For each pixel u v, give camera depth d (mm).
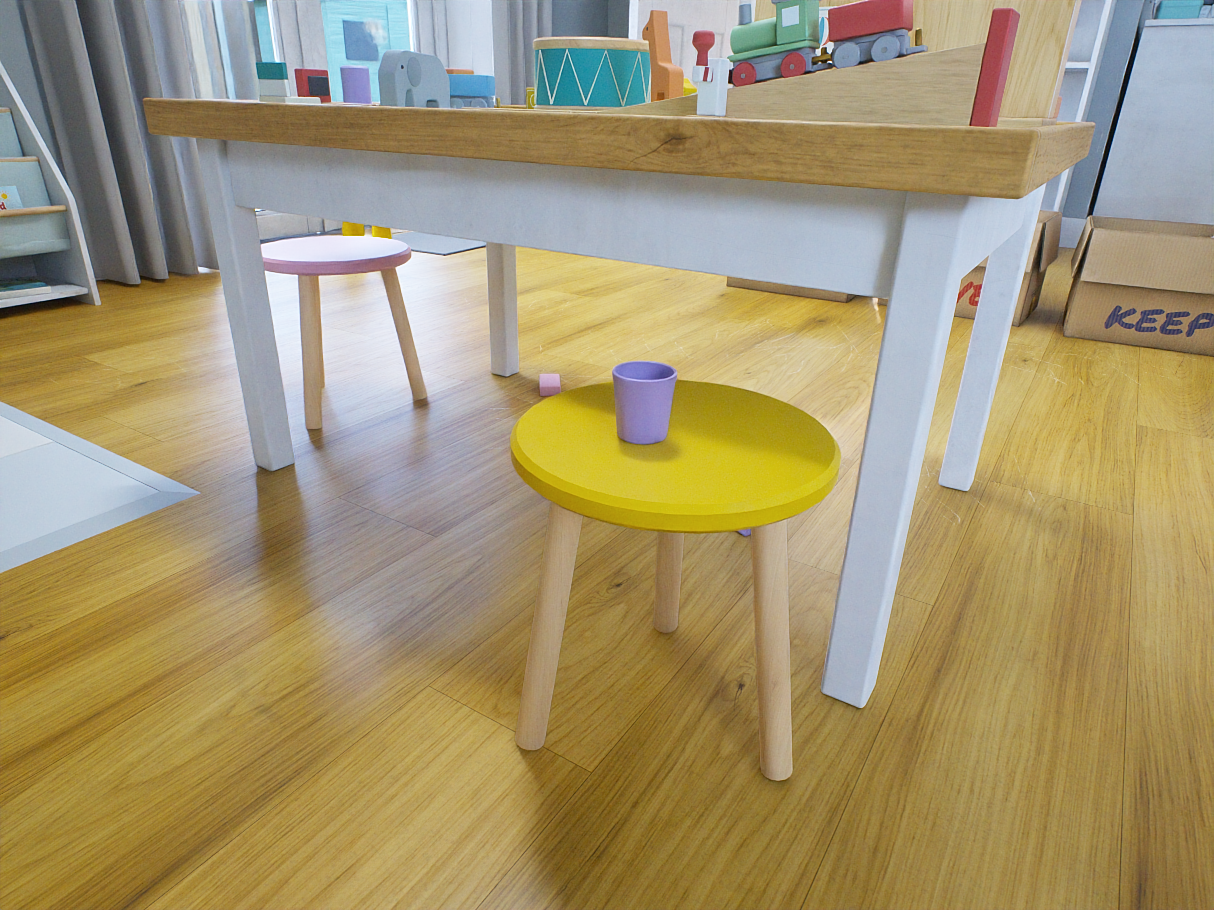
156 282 2300
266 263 1219
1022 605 895
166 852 579
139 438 1266
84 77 2000
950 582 935
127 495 1072
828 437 608
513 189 762
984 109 577
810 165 553
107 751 666
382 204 866
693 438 600
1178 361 1805
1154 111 3055
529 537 1008
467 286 2350
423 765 660
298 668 768
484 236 802
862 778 658
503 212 778
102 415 1352
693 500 506
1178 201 3108
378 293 2239
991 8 846
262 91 920
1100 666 799
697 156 596
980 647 823
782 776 649
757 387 1568
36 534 972
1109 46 3022
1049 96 845
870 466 644
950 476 1161
